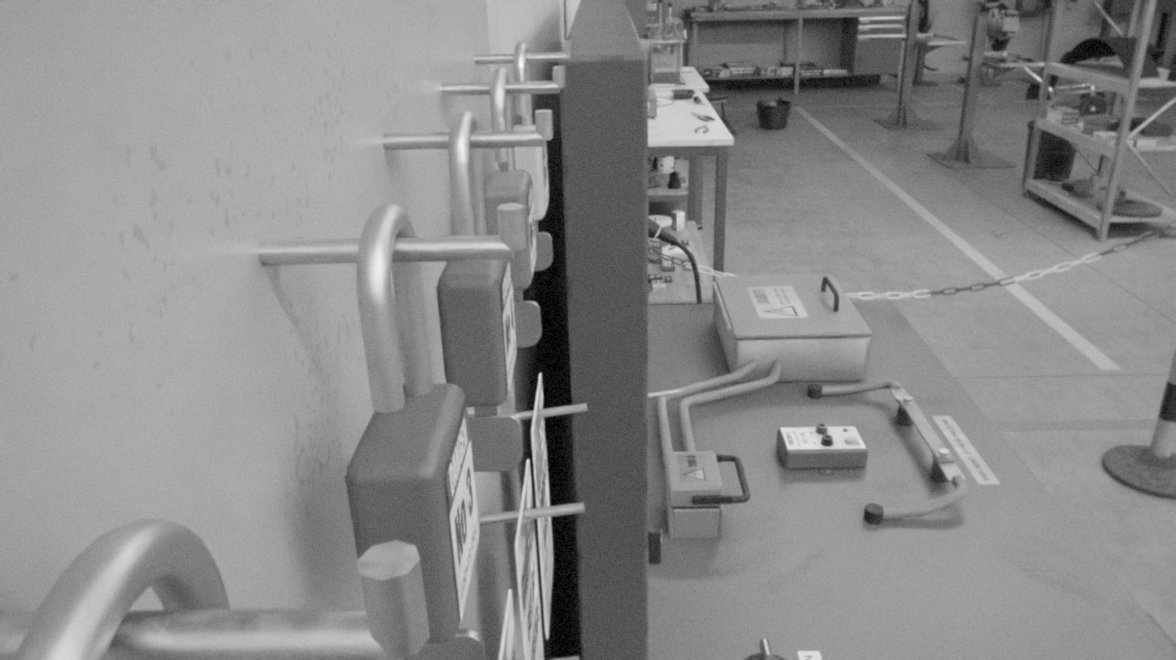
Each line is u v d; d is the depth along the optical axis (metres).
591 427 0.702
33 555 0.101
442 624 0.182
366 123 0.247
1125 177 6.312
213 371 0.148
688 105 4.174
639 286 0.655
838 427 1.374
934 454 1.291
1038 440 3.070
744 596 1.076
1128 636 0.999
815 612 1.047
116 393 0.119
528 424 0.870
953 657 0.976
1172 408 2.747
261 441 0.168
